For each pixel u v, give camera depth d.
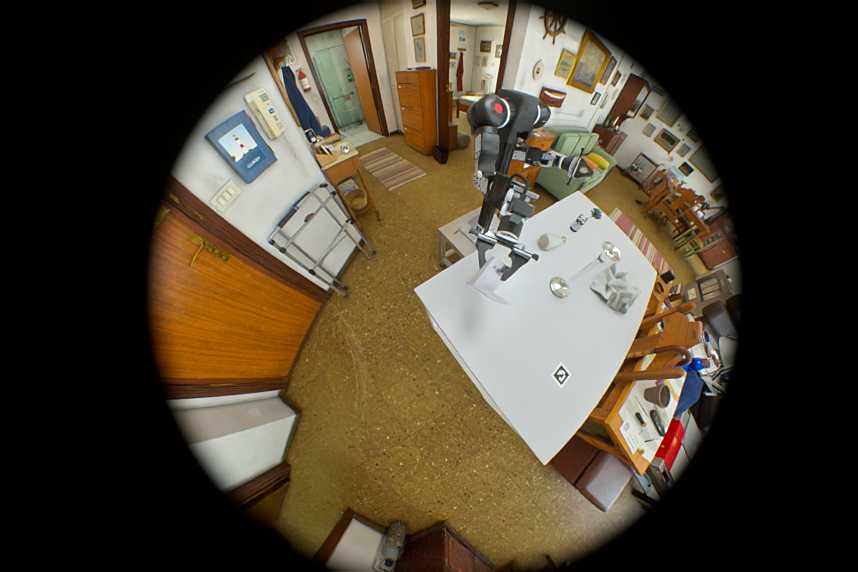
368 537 0.528
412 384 1.129
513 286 0.545
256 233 0.614
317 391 1.067
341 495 0.742
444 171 2.100
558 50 0.613
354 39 1.096
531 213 0.266
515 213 0.286
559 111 1.310
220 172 0.332
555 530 0.585
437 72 1.205
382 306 1.352
